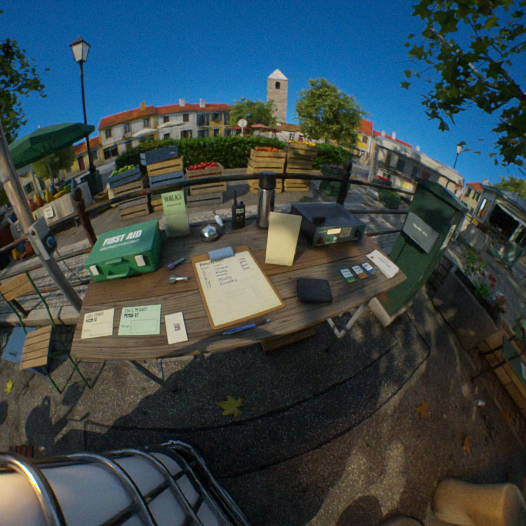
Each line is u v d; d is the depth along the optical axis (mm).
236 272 642
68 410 517
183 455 512
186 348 430
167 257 700
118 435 543
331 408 806
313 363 1079
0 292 354
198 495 257
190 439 654
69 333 1015
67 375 720
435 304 1273
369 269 668
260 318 513
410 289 963
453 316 992
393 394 763
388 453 430
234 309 528
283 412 825
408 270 976
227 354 1142
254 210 2453
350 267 681
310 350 1158
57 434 337
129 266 582
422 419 514
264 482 450
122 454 249
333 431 674
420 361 893
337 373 998
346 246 791
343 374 984
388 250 1905
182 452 522
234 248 743
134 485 120
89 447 389
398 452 406
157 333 451
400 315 1301
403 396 721
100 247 584
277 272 654
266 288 591
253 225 890
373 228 2317
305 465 519
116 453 242
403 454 378
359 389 871
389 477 293
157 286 585
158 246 697
